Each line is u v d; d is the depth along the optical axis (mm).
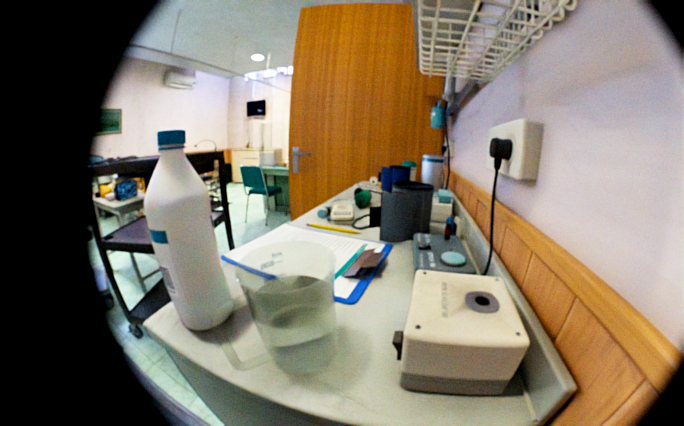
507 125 314
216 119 4856
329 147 1424
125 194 861
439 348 159
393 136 1414
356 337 246
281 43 3063
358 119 1382
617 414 73
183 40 2043
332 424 146
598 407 91
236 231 2405
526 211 302
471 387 168
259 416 174
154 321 171
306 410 145
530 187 294
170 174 160
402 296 336
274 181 3226
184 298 176
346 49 1256
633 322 90
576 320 152
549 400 130
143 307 719
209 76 4203
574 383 121
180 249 169
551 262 207
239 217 2884
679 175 75
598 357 113
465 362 160
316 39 1228
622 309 103
